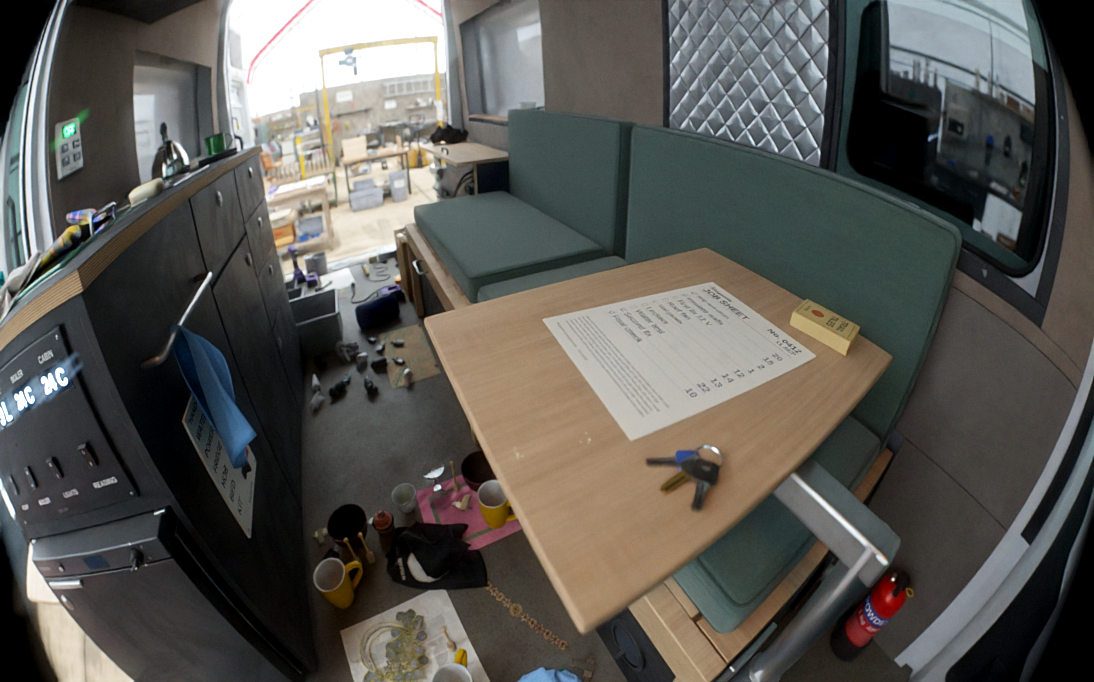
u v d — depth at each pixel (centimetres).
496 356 44.4
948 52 73.6
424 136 1227.1
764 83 72.3
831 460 54.6
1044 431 29.1
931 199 96.9
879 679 58.1
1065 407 23.7
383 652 76.1
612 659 77.2
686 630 43.9
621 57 111.6
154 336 40.9
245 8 751.4
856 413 64.9
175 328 42.9
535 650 79.5
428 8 1449.4
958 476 49.0
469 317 51.4
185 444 44.8
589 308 53.2
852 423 60.9
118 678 69.2
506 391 39.6
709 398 38.2
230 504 54.5
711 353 44.5
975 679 34.1
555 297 55.7
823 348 45.2
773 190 72.6
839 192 59.2
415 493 108.2
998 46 50.8
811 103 64.1
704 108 90.2
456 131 249.2
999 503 38.8
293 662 61.5
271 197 409.9
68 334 23.1
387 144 1124.2
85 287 23.2
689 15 82.3
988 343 41.7
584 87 133.6
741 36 72.4
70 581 23.8
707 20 78.5
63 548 24.0
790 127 70.7
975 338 44.3
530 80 209.9
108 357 28.2
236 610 49.2
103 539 29.5
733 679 46.1
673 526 27.0
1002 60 51.6
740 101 79.9
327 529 94.0
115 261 31.3
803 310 49.2
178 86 144.5
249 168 107.8
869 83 104.4
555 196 157.0
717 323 49.9
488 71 246.1
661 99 103.4
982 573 40.7
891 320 55.0
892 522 64.3
